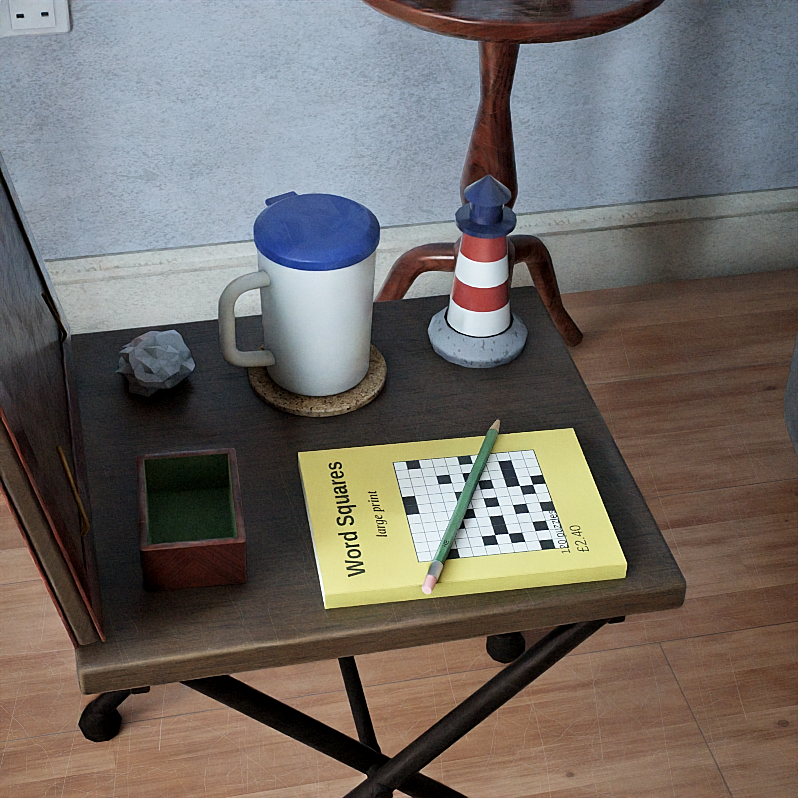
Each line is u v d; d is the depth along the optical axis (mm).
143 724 1425
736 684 1480
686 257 1971
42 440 951
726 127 1888
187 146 1749
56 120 1697
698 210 1934
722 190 1942
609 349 1877
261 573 1022
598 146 1865
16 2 1601
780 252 1999
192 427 1133
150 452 1111
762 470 1716
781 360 1869
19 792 1364
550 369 1196
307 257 1074
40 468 902
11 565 1575
